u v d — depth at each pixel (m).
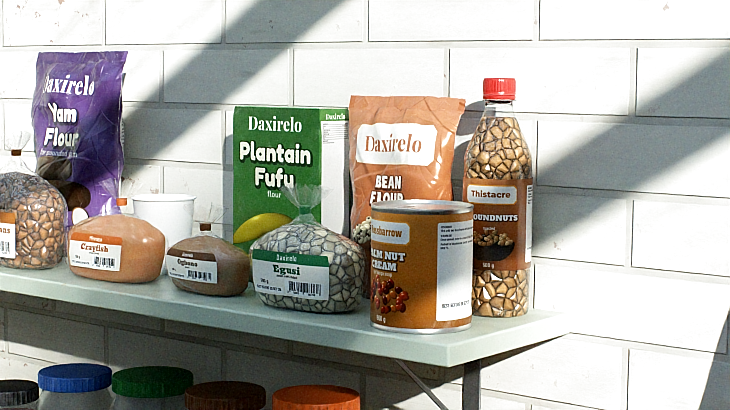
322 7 1.582
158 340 1.798
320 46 1.588
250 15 1.654
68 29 1.868
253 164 1.566
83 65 1.768
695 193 1.307
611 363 1.377
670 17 1.310
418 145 1.423
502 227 1.355
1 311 2.008
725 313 1.296
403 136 1.432
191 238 1.519
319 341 1.328
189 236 1.654
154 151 1.777
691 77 1.301
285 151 1.532
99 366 1.740
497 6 1.433
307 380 1.637
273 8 1.630
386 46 1.528
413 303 1.276
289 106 1.576
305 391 1.508
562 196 1.400
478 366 1.475
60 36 1.880
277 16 1.626
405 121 1.440
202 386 1.570
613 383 1.378
